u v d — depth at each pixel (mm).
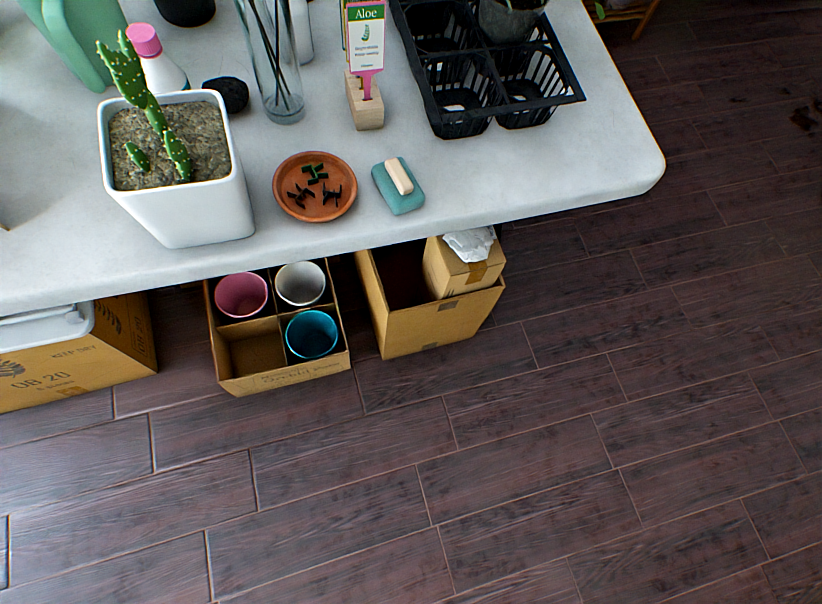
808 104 1950
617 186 744
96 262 599
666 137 1802
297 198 648
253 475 1217
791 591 1266
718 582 1253
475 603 1169
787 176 1795
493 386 1372
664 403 1414
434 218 681
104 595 1093
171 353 1302
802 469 1390
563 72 724
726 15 2095
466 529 1225
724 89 1927
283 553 1160
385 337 1162
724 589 1248
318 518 1195
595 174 743
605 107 796
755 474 1368
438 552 1199
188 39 745
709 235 1658
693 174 1750
